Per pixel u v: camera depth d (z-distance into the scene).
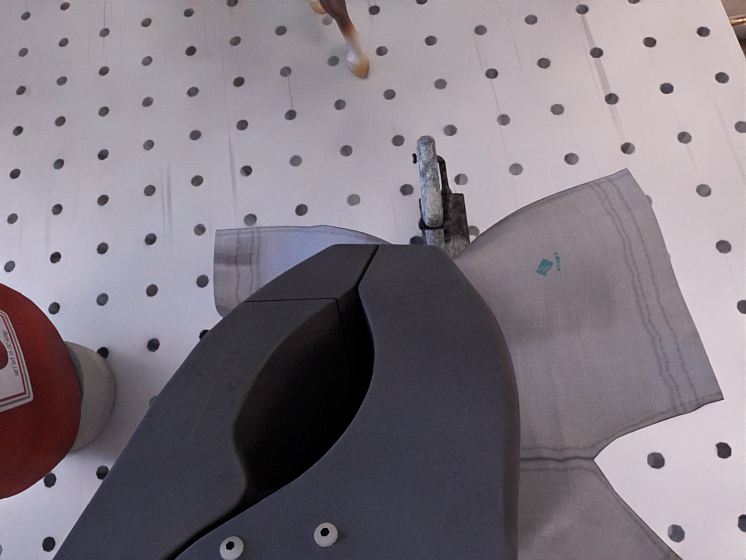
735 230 0.233
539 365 0.227
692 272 0.231
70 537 0.080
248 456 0.097
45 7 0.325
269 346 0.106
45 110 0.303
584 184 0.226
